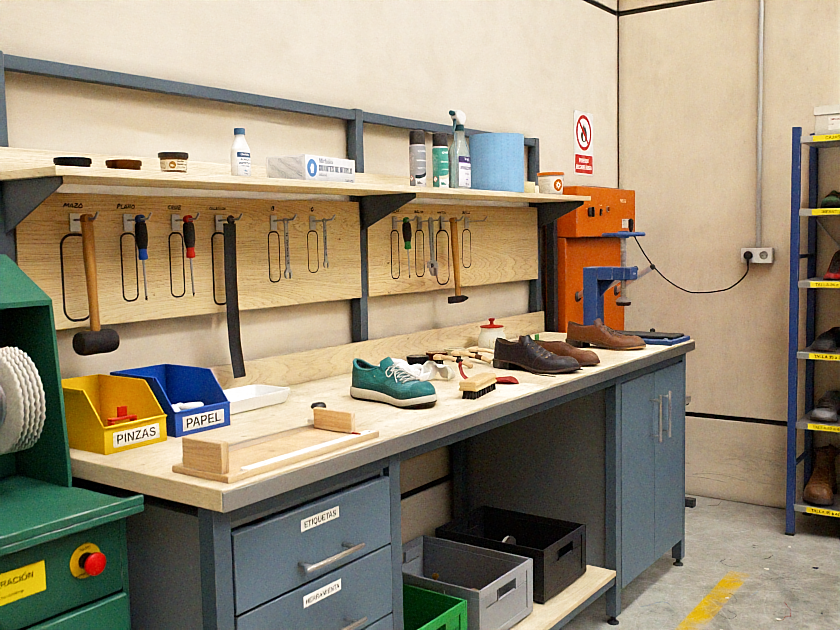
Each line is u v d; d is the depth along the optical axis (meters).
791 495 3.828
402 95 3.038
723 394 4.323
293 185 2.231
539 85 3.829
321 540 1.755
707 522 4.041
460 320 3.383
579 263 3.937
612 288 4.240
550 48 3.899
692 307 4.376
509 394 2.342
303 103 2.585
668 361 3.319
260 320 2.531
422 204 3.070
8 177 1.797
